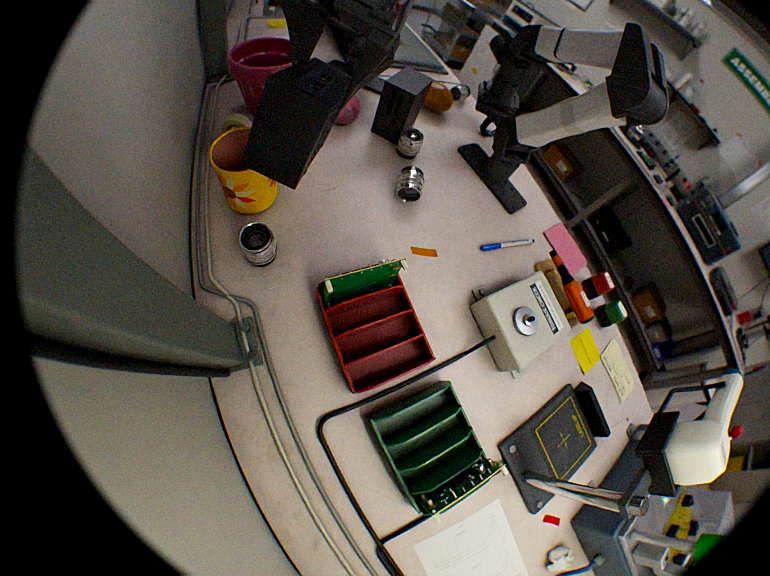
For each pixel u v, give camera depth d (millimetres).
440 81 753
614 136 1356
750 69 835
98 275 60
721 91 1077
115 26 92
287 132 209
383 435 274
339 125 498
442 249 447
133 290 85
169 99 241
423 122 603
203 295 268
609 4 1511
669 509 226
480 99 566
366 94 581
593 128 357
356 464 247
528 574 207
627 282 1830
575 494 204
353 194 432
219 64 414
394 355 331
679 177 1545
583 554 238
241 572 84
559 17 1949
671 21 1090
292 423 241
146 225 180
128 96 139
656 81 259
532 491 281
